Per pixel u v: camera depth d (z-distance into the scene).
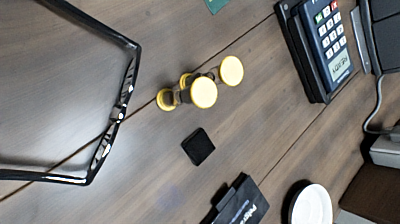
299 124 0.420
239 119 0.343
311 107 0.437
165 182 0.281
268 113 0.376
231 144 0.336
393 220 0.431
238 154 0.344
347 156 0.510
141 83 0.261
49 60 0.216
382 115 0.578
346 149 0.507
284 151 0.400
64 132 0.223
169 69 0.278
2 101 0.202
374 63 0.525
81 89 0.229
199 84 0.189
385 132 0.507
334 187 0.486
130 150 0.257
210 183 0.318
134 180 0.260
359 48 0.505
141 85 0.261
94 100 0.236
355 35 0.496
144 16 0.260
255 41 0.354
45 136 0.216
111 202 0.248
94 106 0.236
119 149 0.250
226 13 0.322
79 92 0.228
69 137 0.225
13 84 0.205
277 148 0.390
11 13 0.206
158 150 0.274
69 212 0.228
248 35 0.346
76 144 0.229
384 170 0.509
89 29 0.232
